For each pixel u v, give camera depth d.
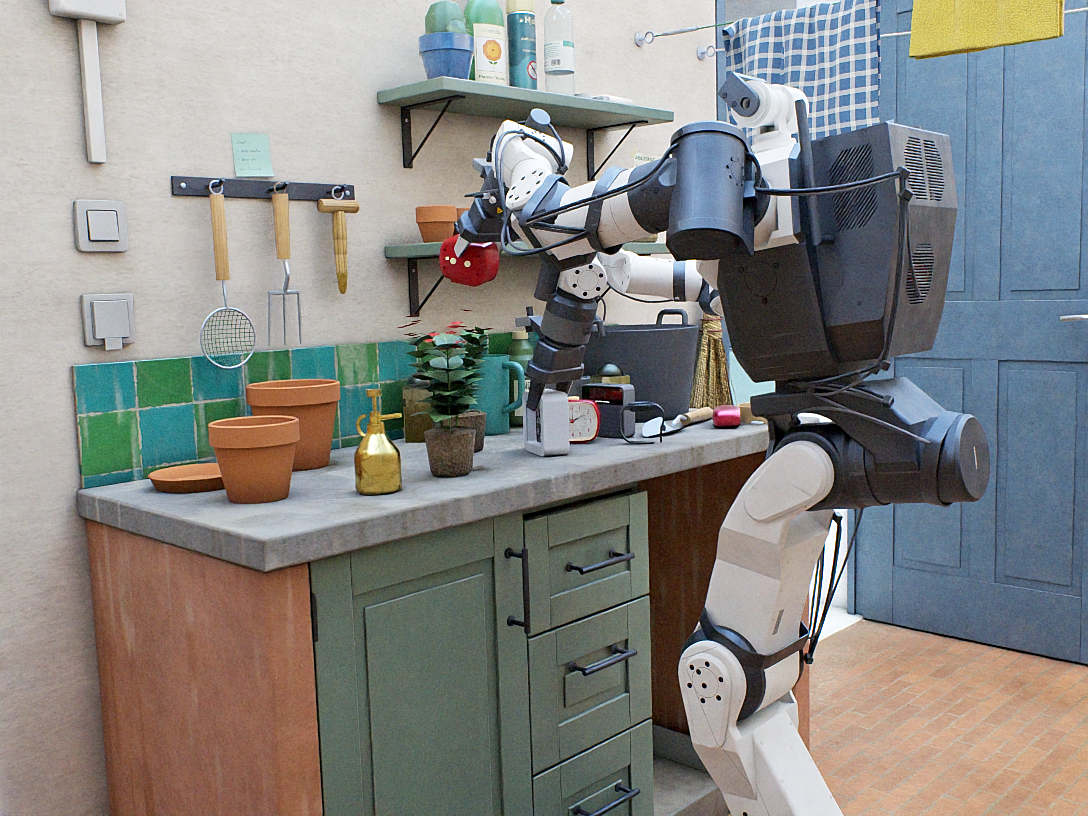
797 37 2.358
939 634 3.537
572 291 1.790
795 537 1.543
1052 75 3.102
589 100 2.267
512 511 1.664
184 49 1.823
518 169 1.644
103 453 1.753
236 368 1.918
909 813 2.375
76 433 1.729
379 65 2.116
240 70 1.900
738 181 1.310
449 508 1.569
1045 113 3.126
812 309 1.386
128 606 1.663
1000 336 3.281
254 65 1.919
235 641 1.443
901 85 3.420
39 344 1.679
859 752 2.685
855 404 1.410
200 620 1.505
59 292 1.697
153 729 1.648
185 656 1.548
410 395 2.122
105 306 1.734
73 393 1.722
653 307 2.784
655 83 2.737
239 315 1.883
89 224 1.712
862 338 1.368
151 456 1.813
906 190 1.298
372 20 2.098
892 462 1.385
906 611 3.590
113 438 1.764
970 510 3.403
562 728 1.816
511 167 1.664
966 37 2.108
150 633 1.619
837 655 3.372
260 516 1.481
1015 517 3.309
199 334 1.873
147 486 1.741
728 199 1.292
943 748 2.692
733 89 1.479
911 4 3.362
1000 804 2.402
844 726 2.842
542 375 1.859
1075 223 3.102
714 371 2.908
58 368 1.702
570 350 1.866
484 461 1.883
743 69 2.488
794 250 1.377
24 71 1.640
